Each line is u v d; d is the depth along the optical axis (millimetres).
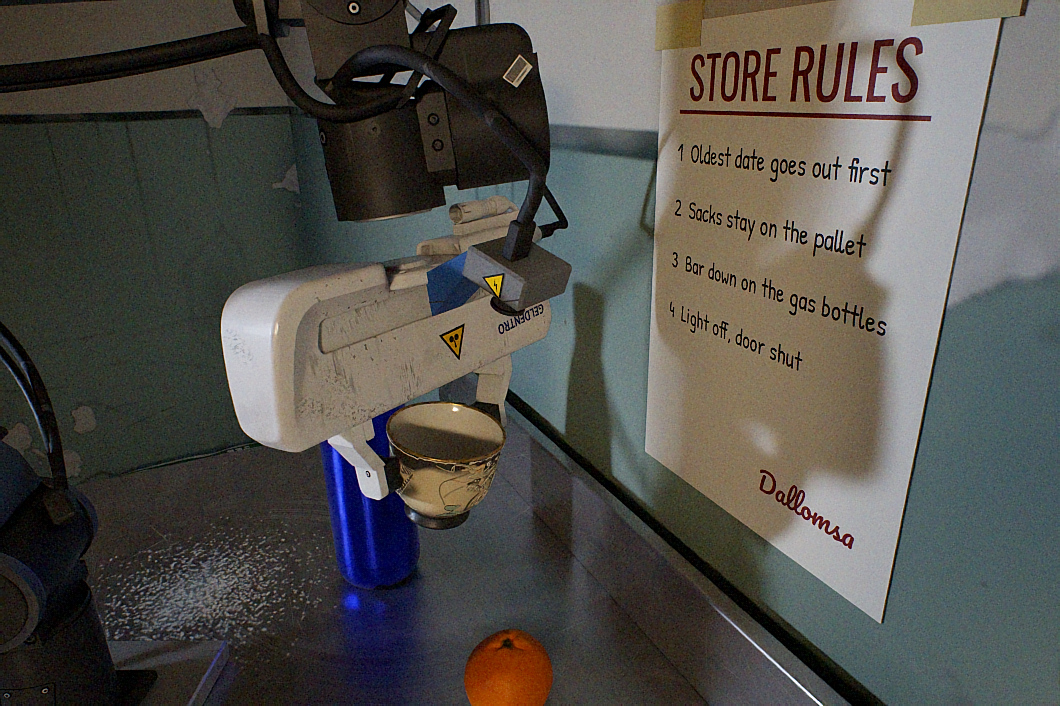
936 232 298
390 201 335
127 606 564
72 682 405
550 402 682
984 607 311
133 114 1663
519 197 664
